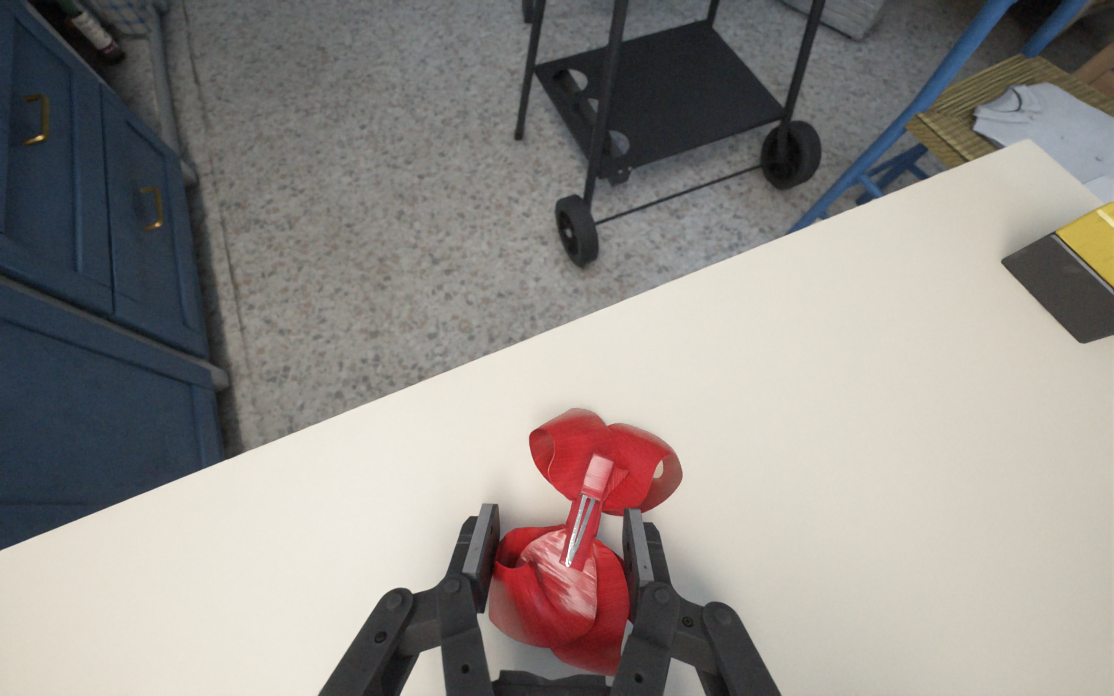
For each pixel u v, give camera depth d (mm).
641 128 1035
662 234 1187
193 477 218
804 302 265
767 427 235
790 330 258
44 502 515
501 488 219
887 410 240
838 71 1465
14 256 589
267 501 214
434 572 204
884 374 248
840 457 229
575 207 995
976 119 745
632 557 155
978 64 1497
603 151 1075
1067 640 199
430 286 1106
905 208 296
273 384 997
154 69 1300
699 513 217
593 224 997
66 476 550
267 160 1255
